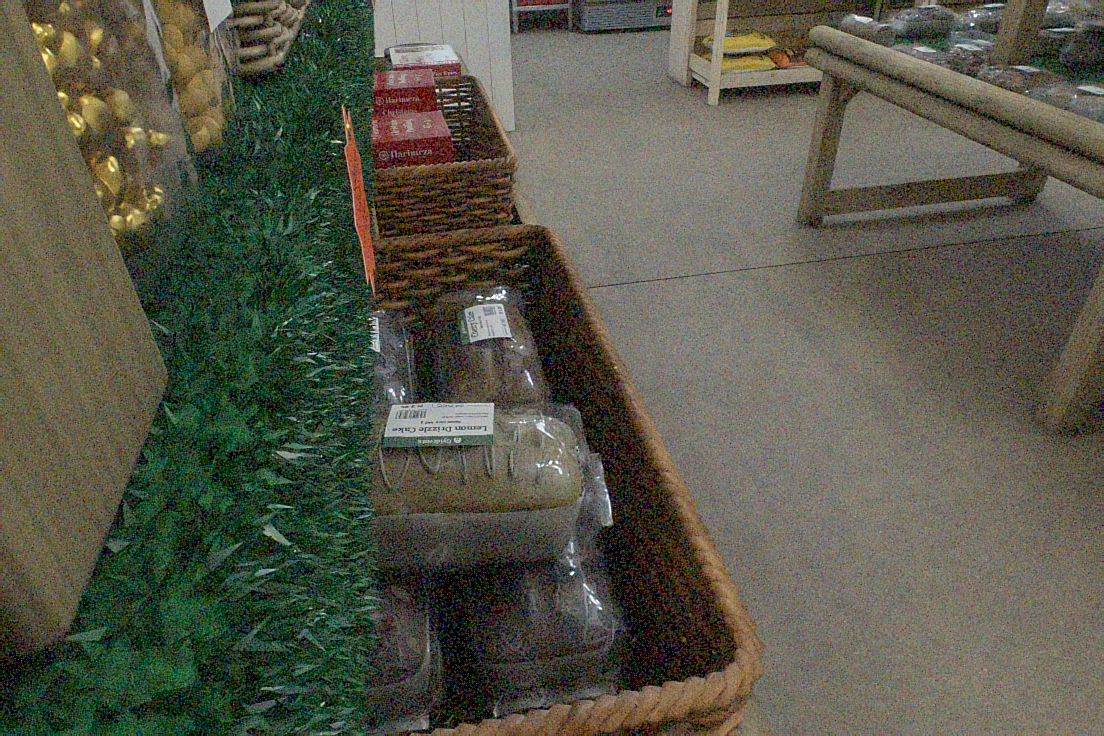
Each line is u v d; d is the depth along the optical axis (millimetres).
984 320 2104
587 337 627
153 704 99
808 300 2221
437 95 1365
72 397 113
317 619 162
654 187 3014
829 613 1304
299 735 151
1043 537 1437
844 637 1263
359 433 290
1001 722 1134
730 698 343
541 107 4034
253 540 142
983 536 1442
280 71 406
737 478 1592
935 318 2119
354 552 243
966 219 2682
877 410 1776
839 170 3127
